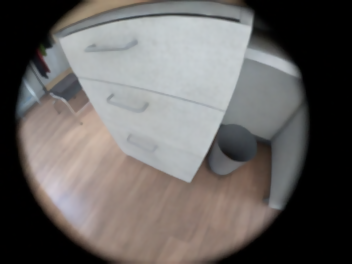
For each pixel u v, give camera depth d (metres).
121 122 0.485
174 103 0.276
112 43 0.219
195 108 0.258
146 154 0.637
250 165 0.803
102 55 0.257
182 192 0.748
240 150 0.760
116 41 0.212
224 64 0.163
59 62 1.875
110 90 0.353
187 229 0.595
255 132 0.858
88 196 0.741
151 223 0.633
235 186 0.726
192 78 0.208
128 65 0.250
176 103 0.273
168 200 0.722
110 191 0.770
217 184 0.755
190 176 0.595
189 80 0.214
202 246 0.517
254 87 0.628
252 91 0.653
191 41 0.160
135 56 0.224
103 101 0.427
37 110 1.501
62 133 1.138
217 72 0.178
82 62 0.309
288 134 0.602
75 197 0.730
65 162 0.918
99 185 0.797
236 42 0.130
